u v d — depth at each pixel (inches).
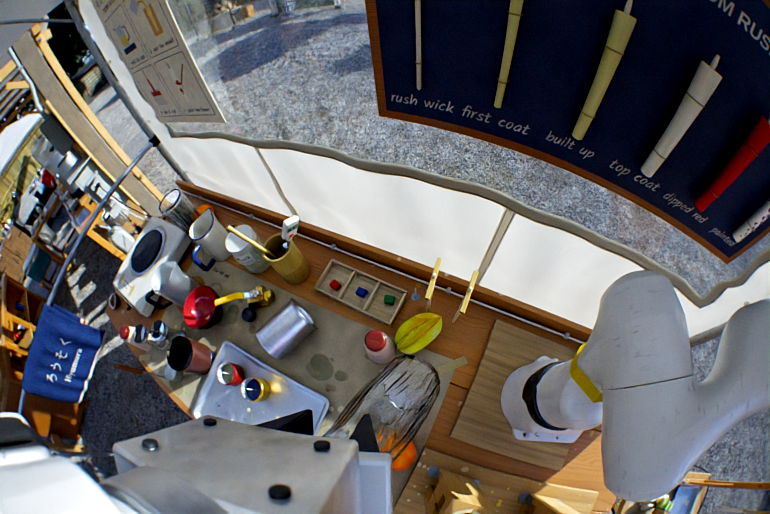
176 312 25.23
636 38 4.70
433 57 9.77
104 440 42.29
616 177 10.28
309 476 2.48
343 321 23.91
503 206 18.34
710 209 7.55
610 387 8.01
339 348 22.89
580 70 7.22
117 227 54.12
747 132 3.57
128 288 24.16
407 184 20.85
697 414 4.48
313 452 3.13
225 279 26.58
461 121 12.35
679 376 5.77
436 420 19.83
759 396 2.65
